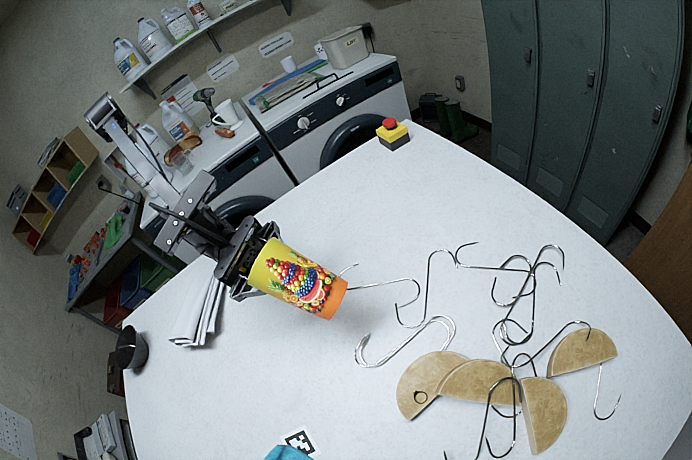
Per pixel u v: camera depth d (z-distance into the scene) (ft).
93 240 4.544
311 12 4.606
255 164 3.511
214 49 4.153
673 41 0.684
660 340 0.738
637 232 3.473
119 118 1.413
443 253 1.695
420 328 1.427
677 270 1.455
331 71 3.870
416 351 1.375
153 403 1.554
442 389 1.047
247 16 4.040
